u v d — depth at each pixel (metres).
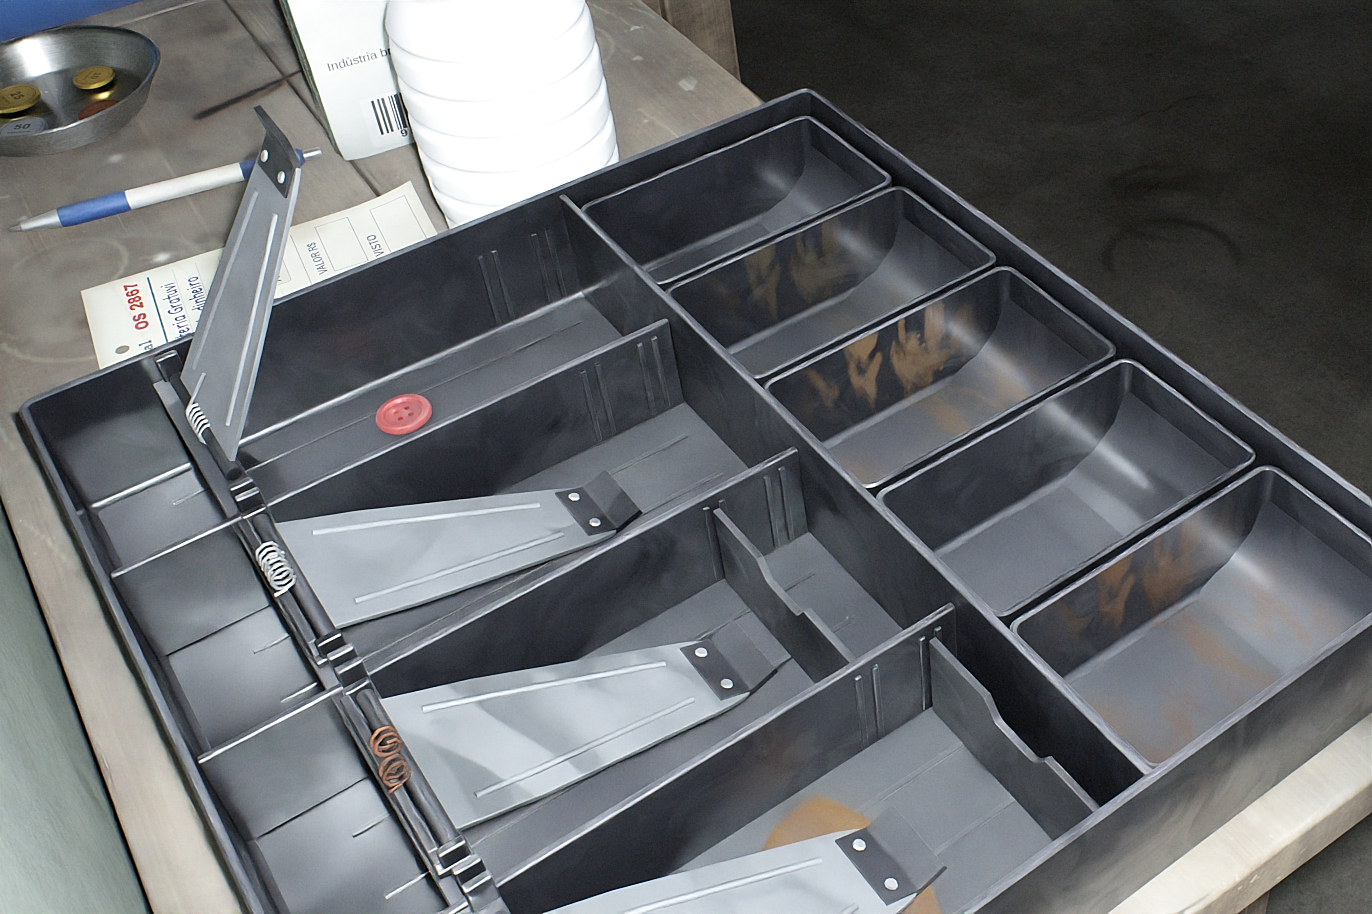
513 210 0.632
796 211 0.706
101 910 0.434
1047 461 0.570
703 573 0.543
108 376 0.562
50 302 0.685
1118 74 2.374
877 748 0.498
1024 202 2.129
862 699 0.478
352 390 0.629
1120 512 0.566
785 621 0.512
